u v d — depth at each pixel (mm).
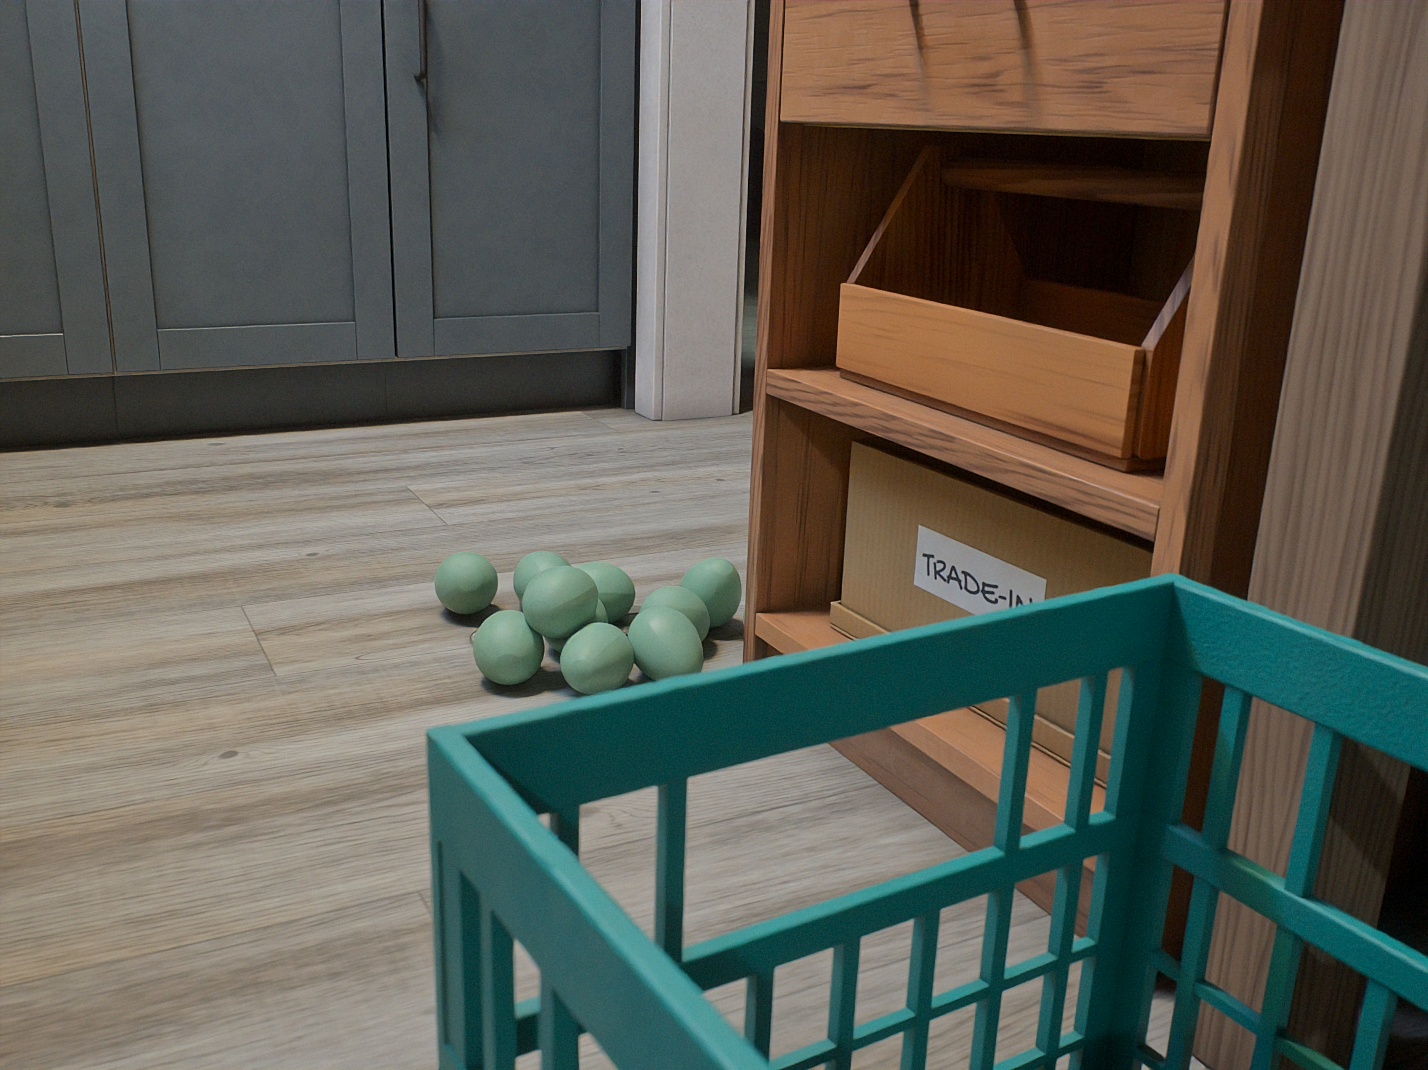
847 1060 532
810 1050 524
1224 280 630
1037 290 1038
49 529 1480
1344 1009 661
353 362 1947
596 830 894
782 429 1046
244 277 1832
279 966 743
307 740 1008
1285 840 624
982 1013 573
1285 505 602
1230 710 539
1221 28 614
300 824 890
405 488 1684
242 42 1747
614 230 2050
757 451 1051
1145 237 1141
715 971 479
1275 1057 547
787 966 757
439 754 391
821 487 1079
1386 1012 498
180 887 814
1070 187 865
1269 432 675
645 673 1117
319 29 1785
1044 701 857
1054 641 525
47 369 1747
